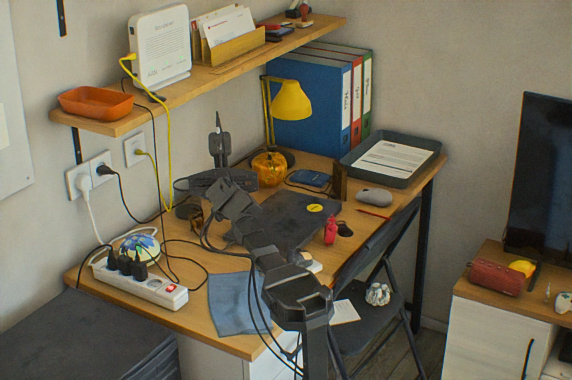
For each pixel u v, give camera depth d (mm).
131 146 2026
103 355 1584
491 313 2182
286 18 2474
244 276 1864
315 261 1907
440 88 2443
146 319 1770
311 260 1884
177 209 2141
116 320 1699
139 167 2090
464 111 2428
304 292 1288
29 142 1712
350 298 2267
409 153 2503
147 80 1841
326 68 2371
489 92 2353
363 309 2215
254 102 2534
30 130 1706
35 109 1705
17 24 1596
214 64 2007
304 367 1302
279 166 2252
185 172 2285
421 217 2593
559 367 2201
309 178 2333
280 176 2262
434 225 2666
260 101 2565
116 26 1877
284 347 1765
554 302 2134
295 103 2143
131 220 2111
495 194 2484
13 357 1570
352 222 2112
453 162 2525
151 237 1923
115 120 1671
